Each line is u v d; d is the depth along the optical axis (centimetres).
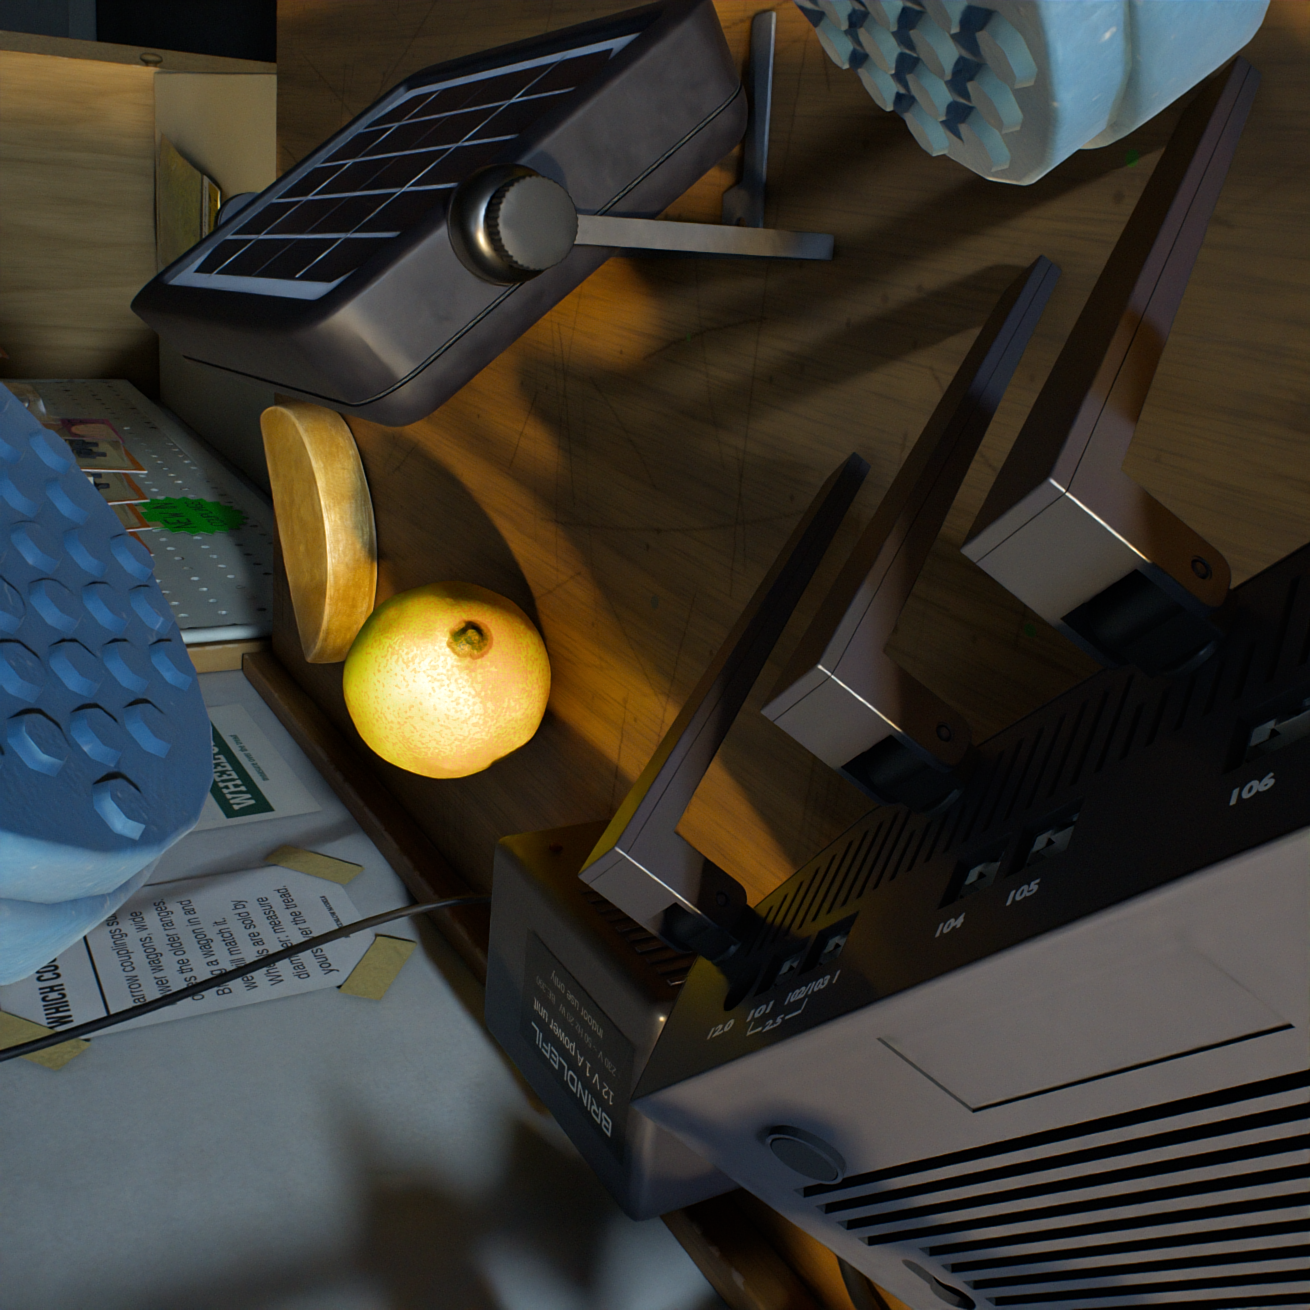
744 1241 43.4
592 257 32.1
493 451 56.3
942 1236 24.5
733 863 43.5
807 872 27.0
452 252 30.2
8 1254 42.2
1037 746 21.3
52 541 7.1
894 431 35.3
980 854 20.7
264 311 32.2
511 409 54.5
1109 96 5.4
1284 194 25.5
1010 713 32.6
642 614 47.1
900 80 6.8
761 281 39.6
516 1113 50.6
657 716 46.8
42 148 152.1
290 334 29.9
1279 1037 16.4
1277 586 18.0
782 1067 23.0
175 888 62.6
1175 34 5.1
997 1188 22.3
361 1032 54.2
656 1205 40.5
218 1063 51.6
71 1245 42.8
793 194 38.0
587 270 32.3
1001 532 18.4
